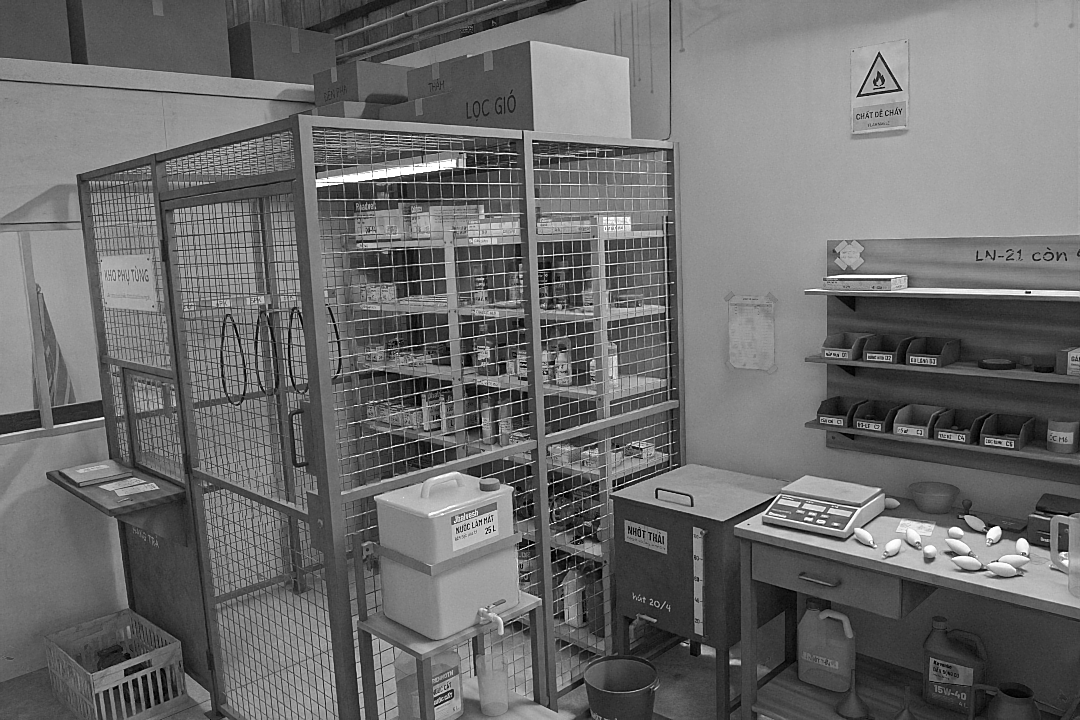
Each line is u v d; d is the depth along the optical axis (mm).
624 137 3467
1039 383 2679
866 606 2542
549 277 3936
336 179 3776
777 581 2752
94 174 3526
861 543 2622
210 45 4323
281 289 4523
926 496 2823
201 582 3282
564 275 3866
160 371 3283
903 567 2429
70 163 3748
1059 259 2592
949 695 2797
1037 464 2714
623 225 3589
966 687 2758
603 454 3426
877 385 3062
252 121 4338
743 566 2848
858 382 3111
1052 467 2684
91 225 3703
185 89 4055
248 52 4554
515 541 2534
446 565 2350
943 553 2509
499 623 2399
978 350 2798
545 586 3149
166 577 3592
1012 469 2771
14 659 3721
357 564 2479
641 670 3173
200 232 4191
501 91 3199
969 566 2361
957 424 2867
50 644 3477
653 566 3156
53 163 3699
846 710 2796
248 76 4584
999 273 2720
